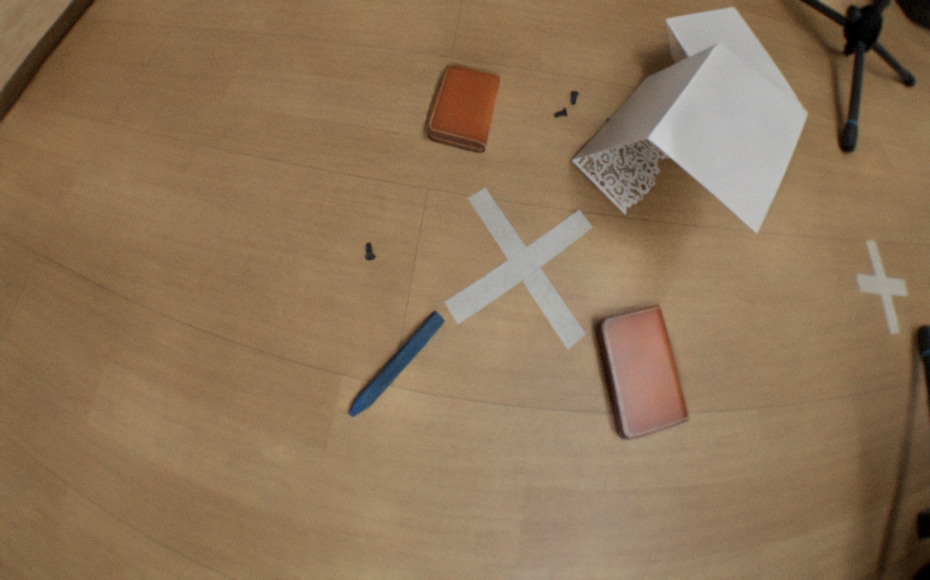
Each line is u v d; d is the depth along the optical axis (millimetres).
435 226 434
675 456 297
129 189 438
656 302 386
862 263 394
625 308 384
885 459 249
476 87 524
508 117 521
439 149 491
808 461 271
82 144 472
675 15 668
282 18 623
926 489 211
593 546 257
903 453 246
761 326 362
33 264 366
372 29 610
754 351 347
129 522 238
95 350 325
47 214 406
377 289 393
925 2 725
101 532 225
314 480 288
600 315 380
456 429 320
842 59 643
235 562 237
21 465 238
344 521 270
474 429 320
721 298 385
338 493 283
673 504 271
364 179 464
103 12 642
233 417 311
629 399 317
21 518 207
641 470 292
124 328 344
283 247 412
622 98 547
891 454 250
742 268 403
